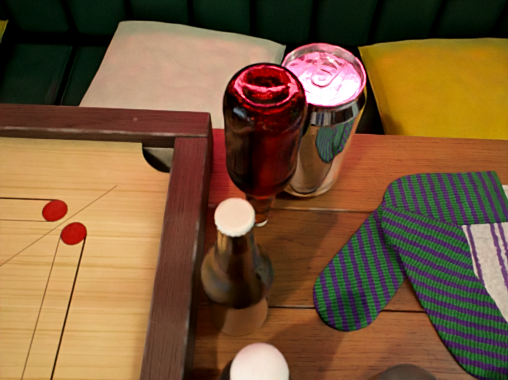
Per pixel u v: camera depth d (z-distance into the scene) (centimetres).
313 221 57.8
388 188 60.3
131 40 97.4
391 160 63.1
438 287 53.7
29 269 47.9
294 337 50.4
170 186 51.4
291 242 56.2
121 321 45.6
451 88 92.9
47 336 44.6
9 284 47.0
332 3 103.7
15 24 110.4
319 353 49.7
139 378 41.4
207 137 55.6
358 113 45.9
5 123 54.9
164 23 102.5
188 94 88.5
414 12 105.3
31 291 46.8
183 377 41.7
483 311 52.2
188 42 97.4
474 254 56.3
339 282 53.5
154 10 105.8
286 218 57.9
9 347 43.9
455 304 52.6
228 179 60.4
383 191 60.5
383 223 56.2
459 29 108.9
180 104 87.3
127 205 52.2
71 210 51.6
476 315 52.0
